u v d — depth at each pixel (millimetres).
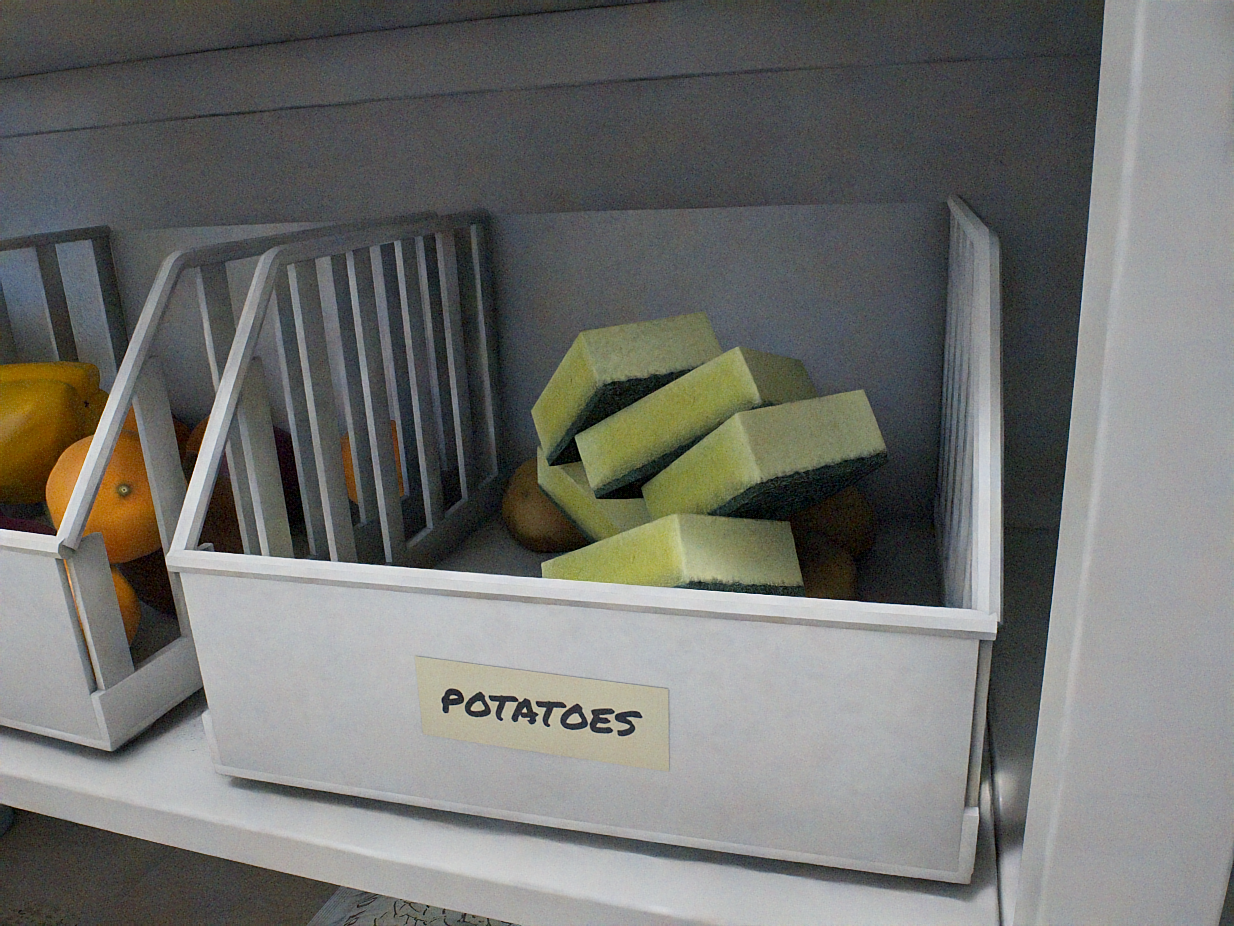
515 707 312
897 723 278
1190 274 166
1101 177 186
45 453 499
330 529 429
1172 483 178
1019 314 537
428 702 322
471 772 327
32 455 496
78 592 360
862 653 274
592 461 420
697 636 286
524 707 311
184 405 698
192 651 416
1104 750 198
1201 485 176
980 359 291
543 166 594
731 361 379
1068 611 202
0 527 446
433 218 510
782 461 346
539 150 591
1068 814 205
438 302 594
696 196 571
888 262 520
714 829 307
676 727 299
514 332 592
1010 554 535
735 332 555
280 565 321
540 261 573
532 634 302
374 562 546
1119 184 167
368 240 443
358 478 528
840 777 289
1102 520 184
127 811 363
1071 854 208
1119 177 167
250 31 545
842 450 358
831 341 541
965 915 288
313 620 324
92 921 704
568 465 479
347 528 440
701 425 388
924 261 515
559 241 566
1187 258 165
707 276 549
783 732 289
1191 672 187
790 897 299
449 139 606
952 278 467
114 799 364
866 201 543
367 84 590
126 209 698
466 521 564
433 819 344
